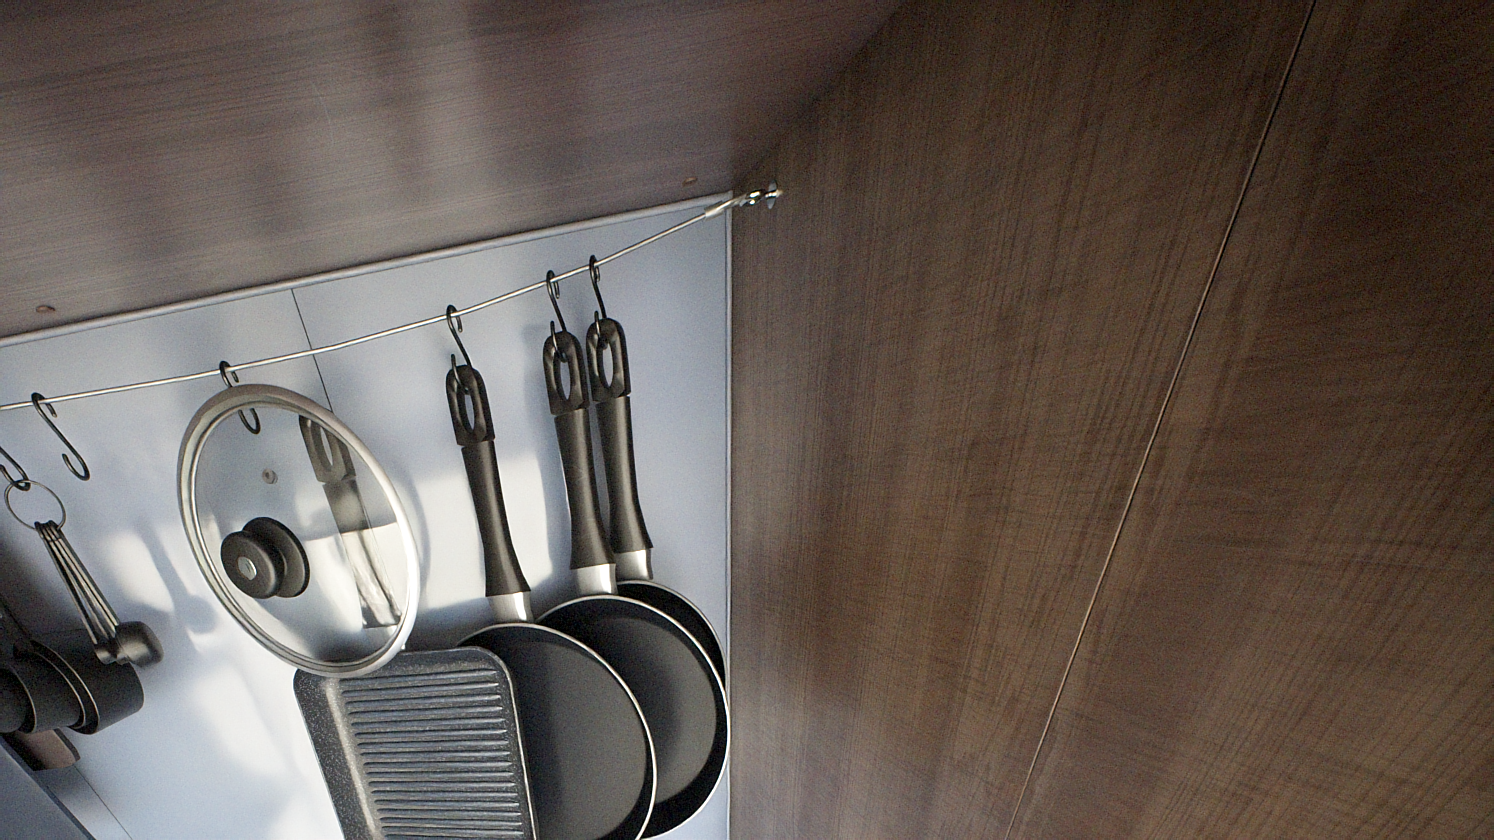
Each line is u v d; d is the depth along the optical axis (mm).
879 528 370
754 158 394
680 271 463
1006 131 240
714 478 553
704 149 367
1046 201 232
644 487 547
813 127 344
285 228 353
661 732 578
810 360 397
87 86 218
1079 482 245
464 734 566
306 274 424
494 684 530
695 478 550
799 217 374
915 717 379
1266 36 166
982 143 251
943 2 252
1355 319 162
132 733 598
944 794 370
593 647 572
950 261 278
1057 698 278
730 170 405
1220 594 207
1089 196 217
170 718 596
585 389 425
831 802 513
